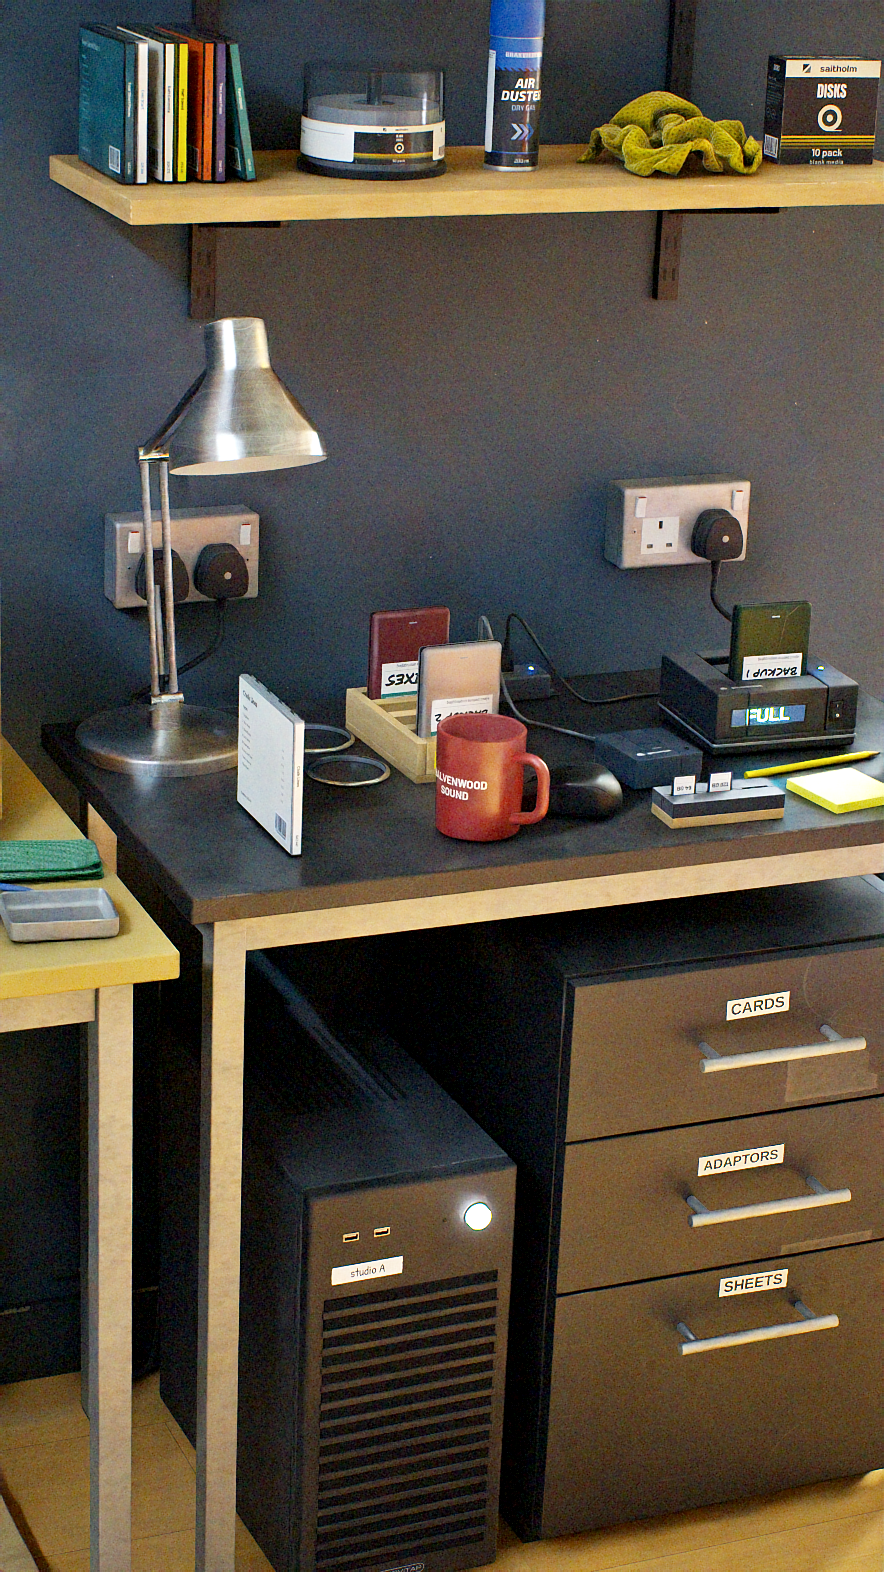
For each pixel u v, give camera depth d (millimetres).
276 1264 2794
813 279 3166
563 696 3087
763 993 2815
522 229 3022
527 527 3134
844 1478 3113
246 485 3000
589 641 3207
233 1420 2765
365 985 3242
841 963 2838
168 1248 3095
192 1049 2981
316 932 2638
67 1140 3166
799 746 2948
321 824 2717
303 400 2993
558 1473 2911
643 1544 2988
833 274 3174
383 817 2739
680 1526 3020
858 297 3194
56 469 2919
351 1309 2750
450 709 2834
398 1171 2754
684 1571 2947
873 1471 3127
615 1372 2896
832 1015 2854
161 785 2795
